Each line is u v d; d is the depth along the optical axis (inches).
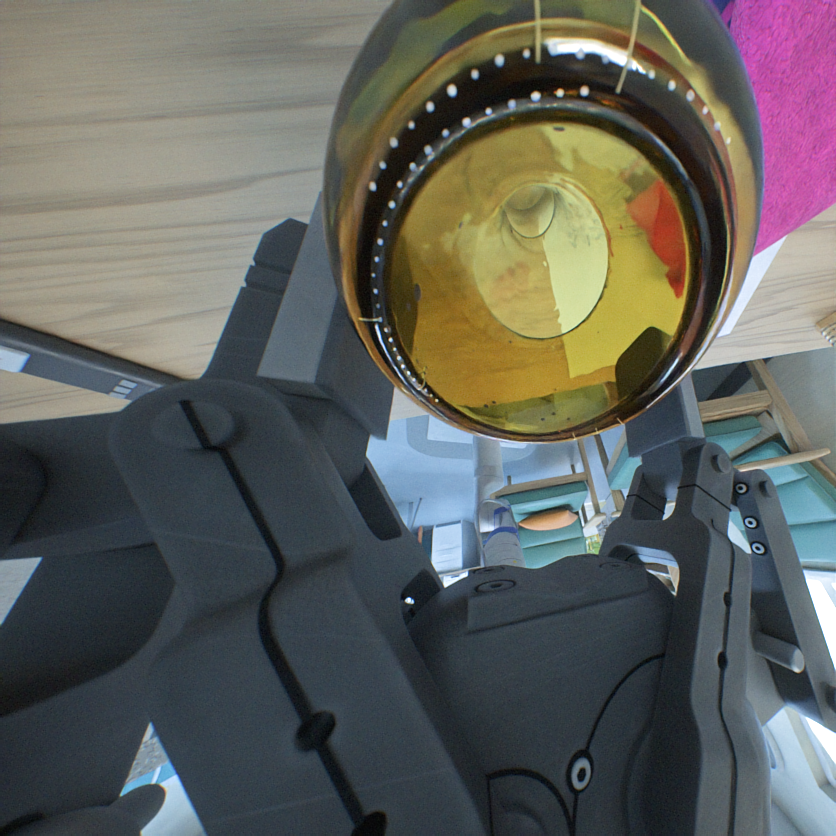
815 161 4.98
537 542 68.17
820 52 3.77
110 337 6.58
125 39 3.36
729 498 2.08
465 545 129.41
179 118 3.95
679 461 2.27
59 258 5.09
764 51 3.58
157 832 76.63
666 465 2.42
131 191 4.50
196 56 3.54
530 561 67.07
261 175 4.61
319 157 4.55
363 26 3.57
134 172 4.33
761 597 2.20
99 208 4.61
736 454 43.81
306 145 4.41
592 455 76.89
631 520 2.44
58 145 3.96
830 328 11.07
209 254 5.47
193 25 3.36
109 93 3.67
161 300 6.06
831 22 3.54
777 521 2.30
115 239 5.00
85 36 3.30
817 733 47.77
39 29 3.21
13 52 3.30
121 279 5.57
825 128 4.61
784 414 32.80
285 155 4.46
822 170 5.14
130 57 3.47
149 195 4.58
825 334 11.25
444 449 32.44
